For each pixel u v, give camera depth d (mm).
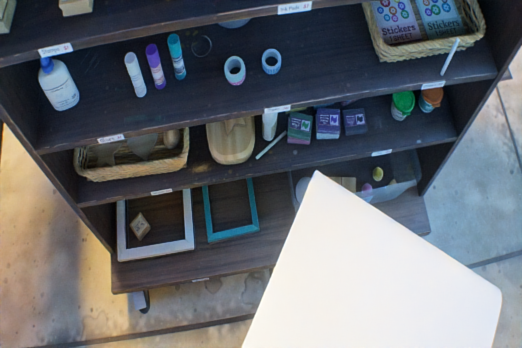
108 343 1521
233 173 1153
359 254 726
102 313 1555
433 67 963
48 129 912
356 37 986
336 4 720
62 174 1044
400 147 1179
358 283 711
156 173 1150
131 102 932
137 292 1454
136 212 1486
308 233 738
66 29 688
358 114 1190
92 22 691
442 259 728
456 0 1018
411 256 725
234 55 969
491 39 973
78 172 1079
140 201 1498
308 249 729
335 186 776
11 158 1752
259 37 985
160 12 696
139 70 884
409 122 1202
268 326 690
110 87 944
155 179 1147
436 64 965
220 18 703
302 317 694
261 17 1003
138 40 984
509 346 1509
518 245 1633
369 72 957
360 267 719
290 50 974
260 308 699
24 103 863
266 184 1519
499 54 948
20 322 1537
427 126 1199
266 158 1167
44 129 912
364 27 996
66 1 671
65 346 1516
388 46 913
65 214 1675
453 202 1693
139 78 893
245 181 1522
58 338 1522
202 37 985
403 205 1494
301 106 943
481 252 1626
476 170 1737
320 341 682
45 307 1557
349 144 1180
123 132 909
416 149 1489
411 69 960
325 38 985
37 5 705
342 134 1189
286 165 1160
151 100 933
